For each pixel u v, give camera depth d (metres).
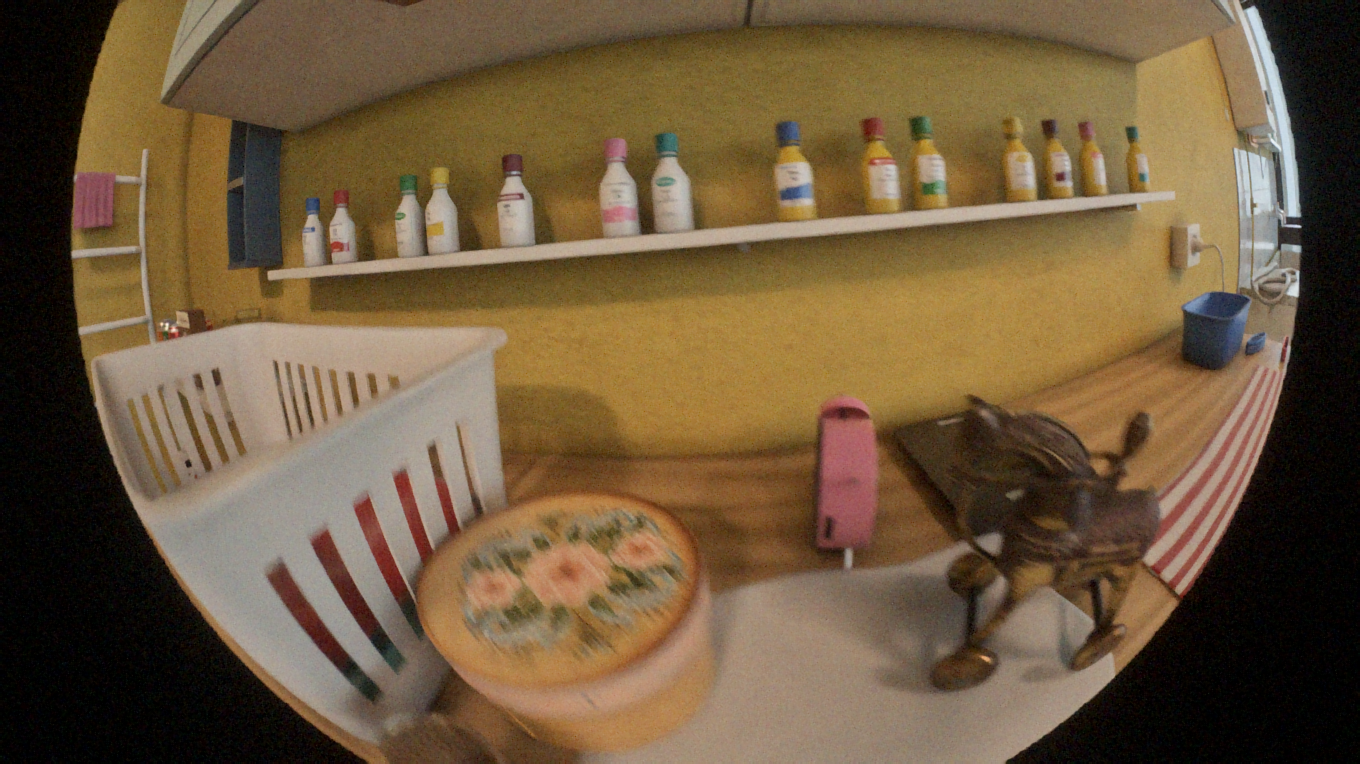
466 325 0.495
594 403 0.485
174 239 0.521
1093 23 0.334
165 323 0.376
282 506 0.085
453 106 0.489
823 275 0.462
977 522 0.237
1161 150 0.407
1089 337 0.433
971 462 0.151
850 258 0.460
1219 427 0.125
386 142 0.499
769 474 0.413
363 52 0.354
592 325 0.483
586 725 0.094
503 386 0.494
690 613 0.138
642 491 0.401
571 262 0.482
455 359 0.235
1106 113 0.420
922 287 0.454
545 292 0.486
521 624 0.127
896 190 0.390
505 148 0.485
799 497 0.361
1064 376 0.438
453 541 0.186
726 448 0.476
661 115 0.471
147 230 0.405
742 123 0.464
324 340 0.332
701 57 0.466
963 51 0.441
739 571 0.268
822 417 0.369
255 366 0.328
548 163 0.482
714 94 0.466
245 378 0.310
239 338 0.317
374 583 0.119
